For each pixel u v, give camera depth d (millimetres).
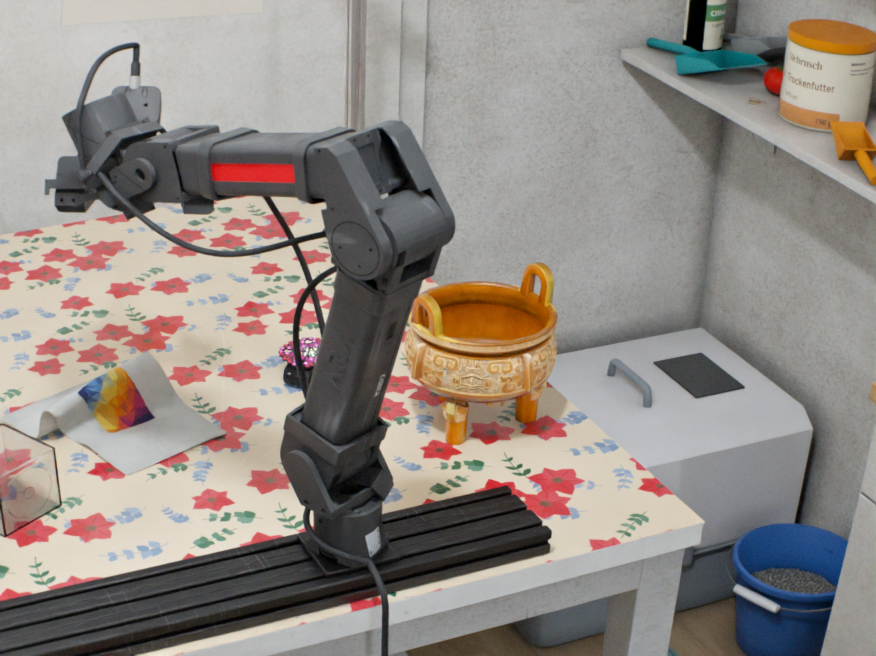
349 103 2055
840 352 2737
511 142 2717
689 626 2894
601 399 2808
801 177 2712
